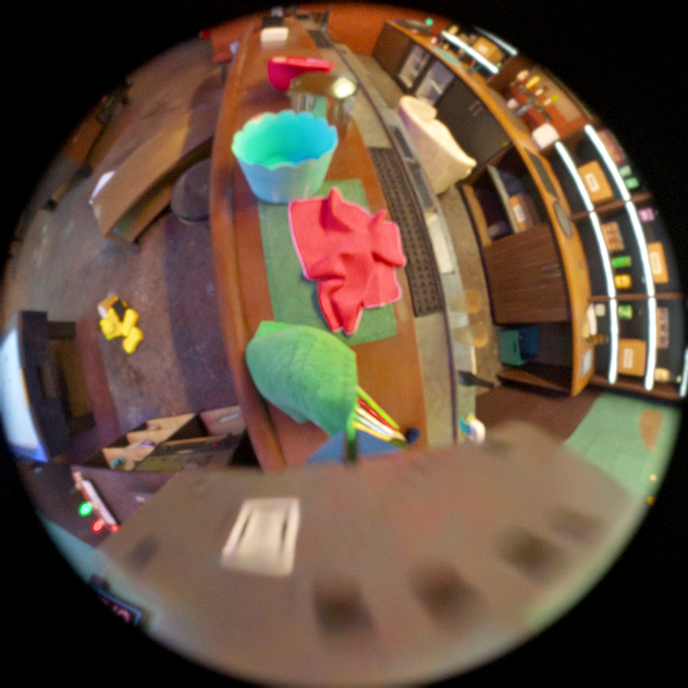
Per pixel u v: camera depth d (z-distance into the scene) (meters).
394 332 0.443
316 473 0.053
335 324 0.408
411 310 0.452
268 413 0.405
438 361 0.502
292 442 0.423
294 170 0.278
